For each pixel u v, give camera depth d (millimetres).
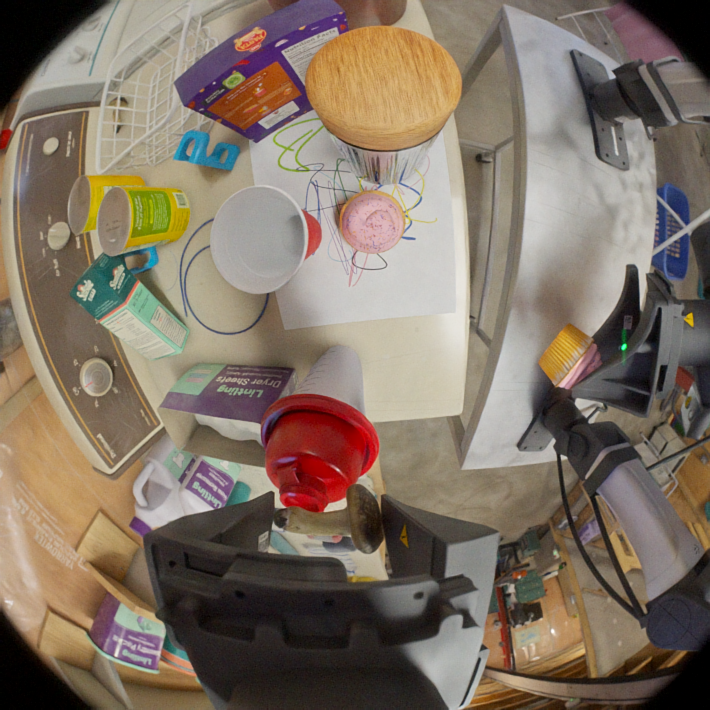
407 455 1707
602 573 1350
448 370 320
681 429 1332
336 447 160
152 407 363
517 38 92
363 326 298
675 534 69
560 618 2540
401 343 306
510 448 403
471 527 71
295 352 320
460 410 351
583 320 279
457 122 753
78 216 132
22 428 154
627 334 162
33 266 118
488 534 63
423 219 235
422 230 241
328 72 68
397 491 1940
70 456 271
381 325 296
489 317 1199
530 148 185
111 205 135
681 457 1045
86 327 232
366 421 181
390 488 1921
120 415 296
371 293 278
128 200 136
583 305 269
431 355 311
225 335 314
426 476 1823
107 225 145
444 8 337
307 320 297
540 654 1939
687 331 83
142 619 186
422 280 267
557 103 140
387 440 1642
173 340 277
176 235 234
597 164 170
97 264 152
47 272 146
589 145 159
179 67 77
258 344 317
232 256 176
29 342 139
